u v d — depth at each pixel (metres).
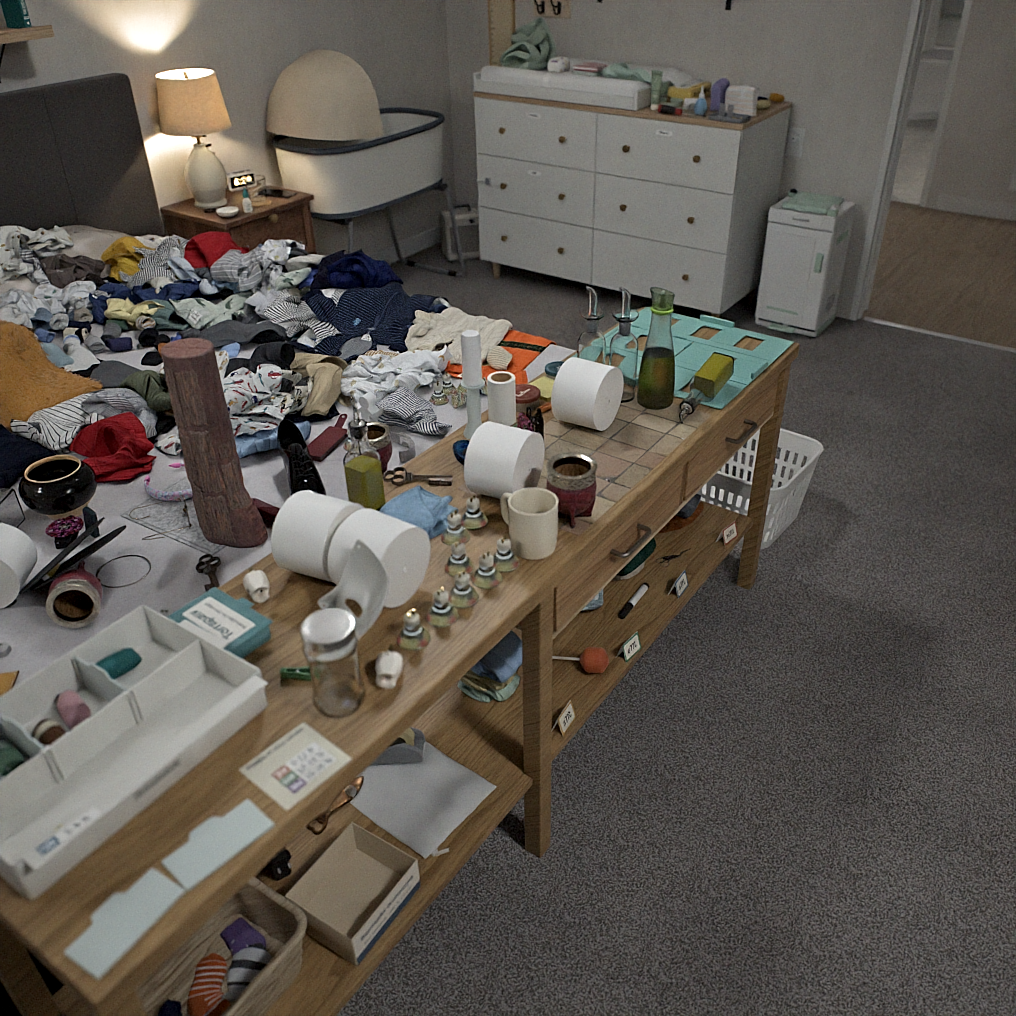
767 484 2.436
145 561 1.826
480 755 1.846
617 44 4.225
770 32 3.824
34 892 1.040
